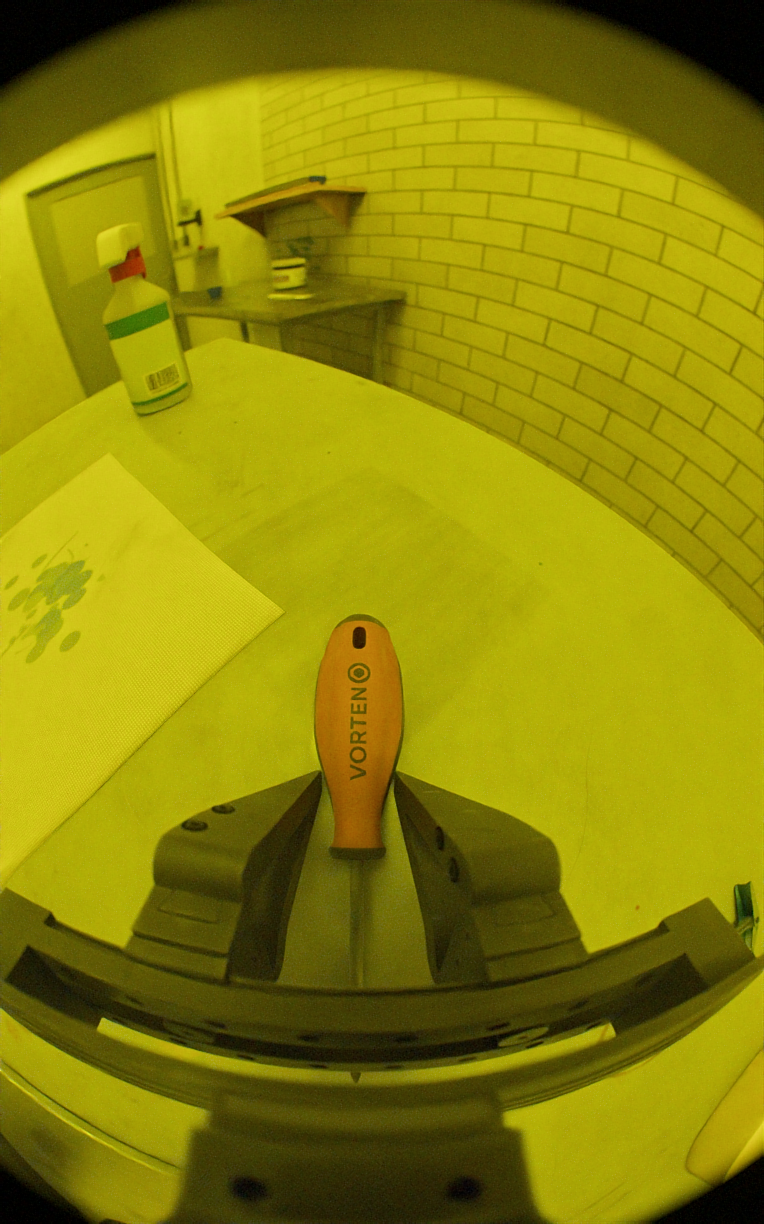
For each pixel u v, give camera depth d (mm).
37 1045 50
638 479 802
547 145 280
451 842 70
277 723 154
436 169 493
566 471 977
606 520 225
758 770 128
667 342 505
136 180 903
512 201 476
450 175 492
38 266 958
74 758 140
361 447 261
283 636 177
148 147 685
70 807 127
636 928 100
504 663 169
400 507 224
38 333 1329
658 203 254
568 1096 56
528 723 153
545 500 232
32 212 604
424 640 175
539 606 186
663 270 382
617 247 416
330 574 196
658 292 433
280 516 220
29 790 128
